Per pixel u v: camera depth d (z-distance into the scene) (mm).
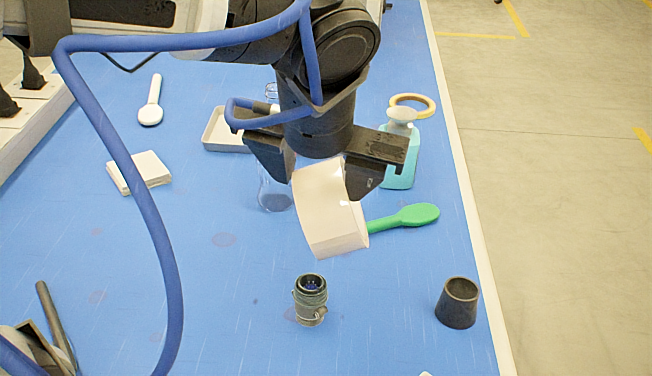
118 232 737
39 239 721
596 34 3722
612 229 2140
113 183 820
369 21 340
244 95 1046
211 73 1114
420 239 746
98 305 639
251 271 689
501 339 623
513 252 2019
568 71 3249
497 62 3315
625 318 1793
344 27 334
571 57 3410
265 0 304
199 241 728
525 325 1756
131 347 595
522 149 2567
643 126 2772
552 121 2781
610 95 3026
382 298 661
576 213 2209
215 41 255
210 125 930
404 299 661
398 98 1040
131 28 270
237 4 293
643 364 1655
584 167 2468
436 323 635
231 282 673
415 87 1096
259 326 623
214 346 600
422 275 693
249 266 696
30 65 928
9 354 239
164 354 283
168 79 1087
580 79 3171
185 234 738
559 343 1706
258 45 315
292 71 362
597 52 3484
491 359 599
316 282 618
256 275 684
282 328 622
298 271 692
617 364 1652
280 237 740
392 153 472
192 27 291
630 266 1982
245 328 620
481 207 2219
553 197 2287
